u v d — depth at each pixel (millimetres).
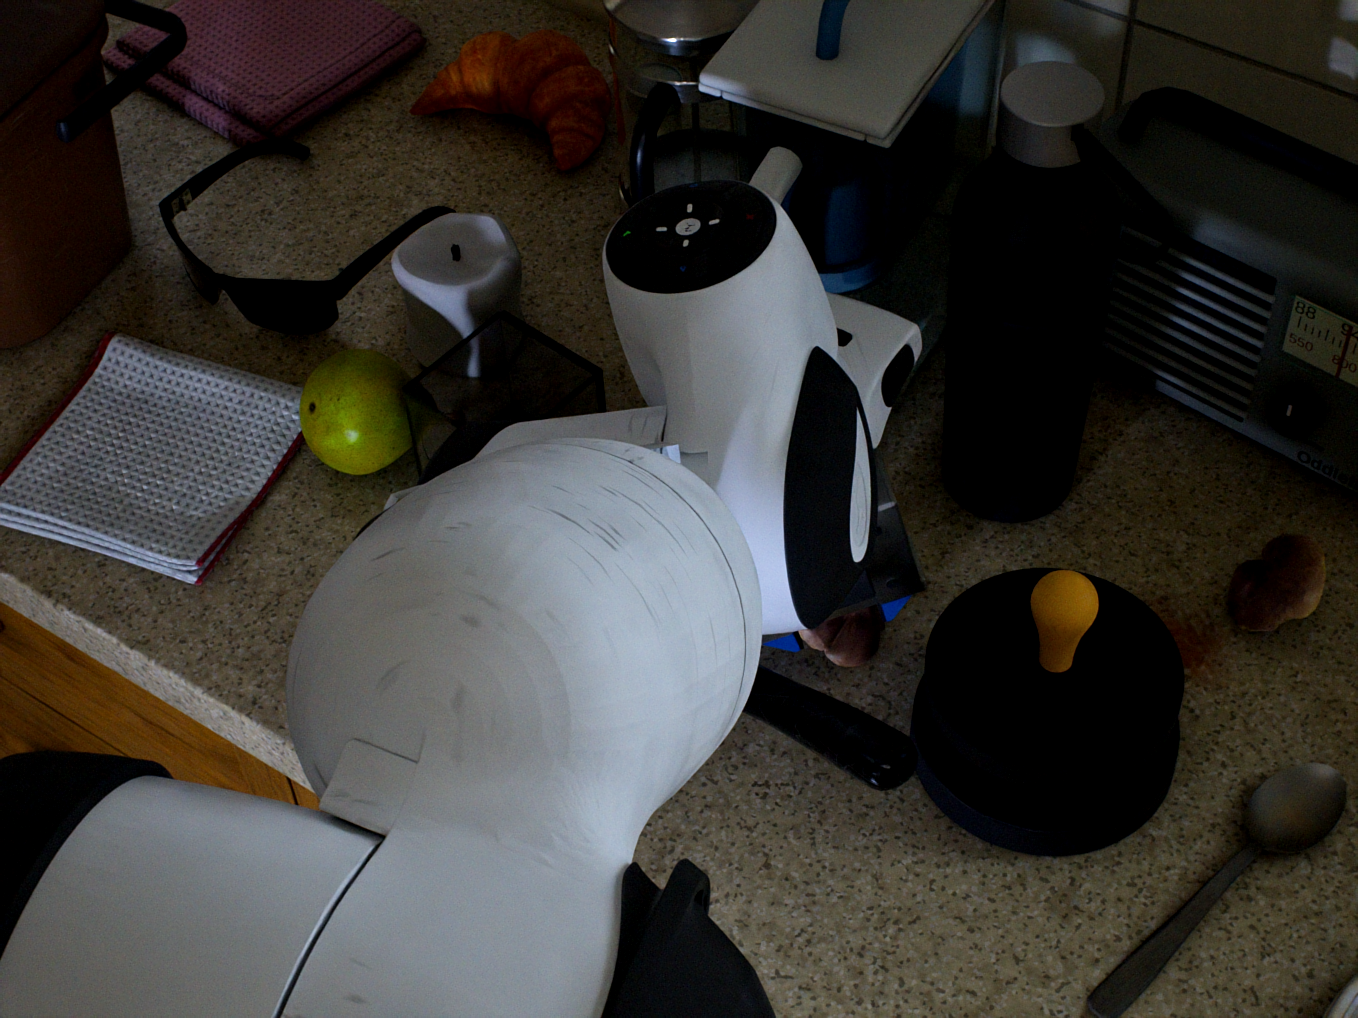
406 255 1219
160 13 1277
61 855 467
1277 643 1104
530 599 494
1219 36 1196
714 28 1178
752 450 804
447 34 1477
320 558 1172
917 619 1125
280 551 1176
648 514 553
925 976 989
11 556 1183
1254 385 1155
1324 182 1121
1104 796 1035
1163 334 1176
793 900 1018
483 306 1215
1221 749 1063
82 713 1323
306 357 1275
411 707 491
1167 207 1120
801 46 1048
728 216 831
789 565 801
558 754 493
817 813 1049
